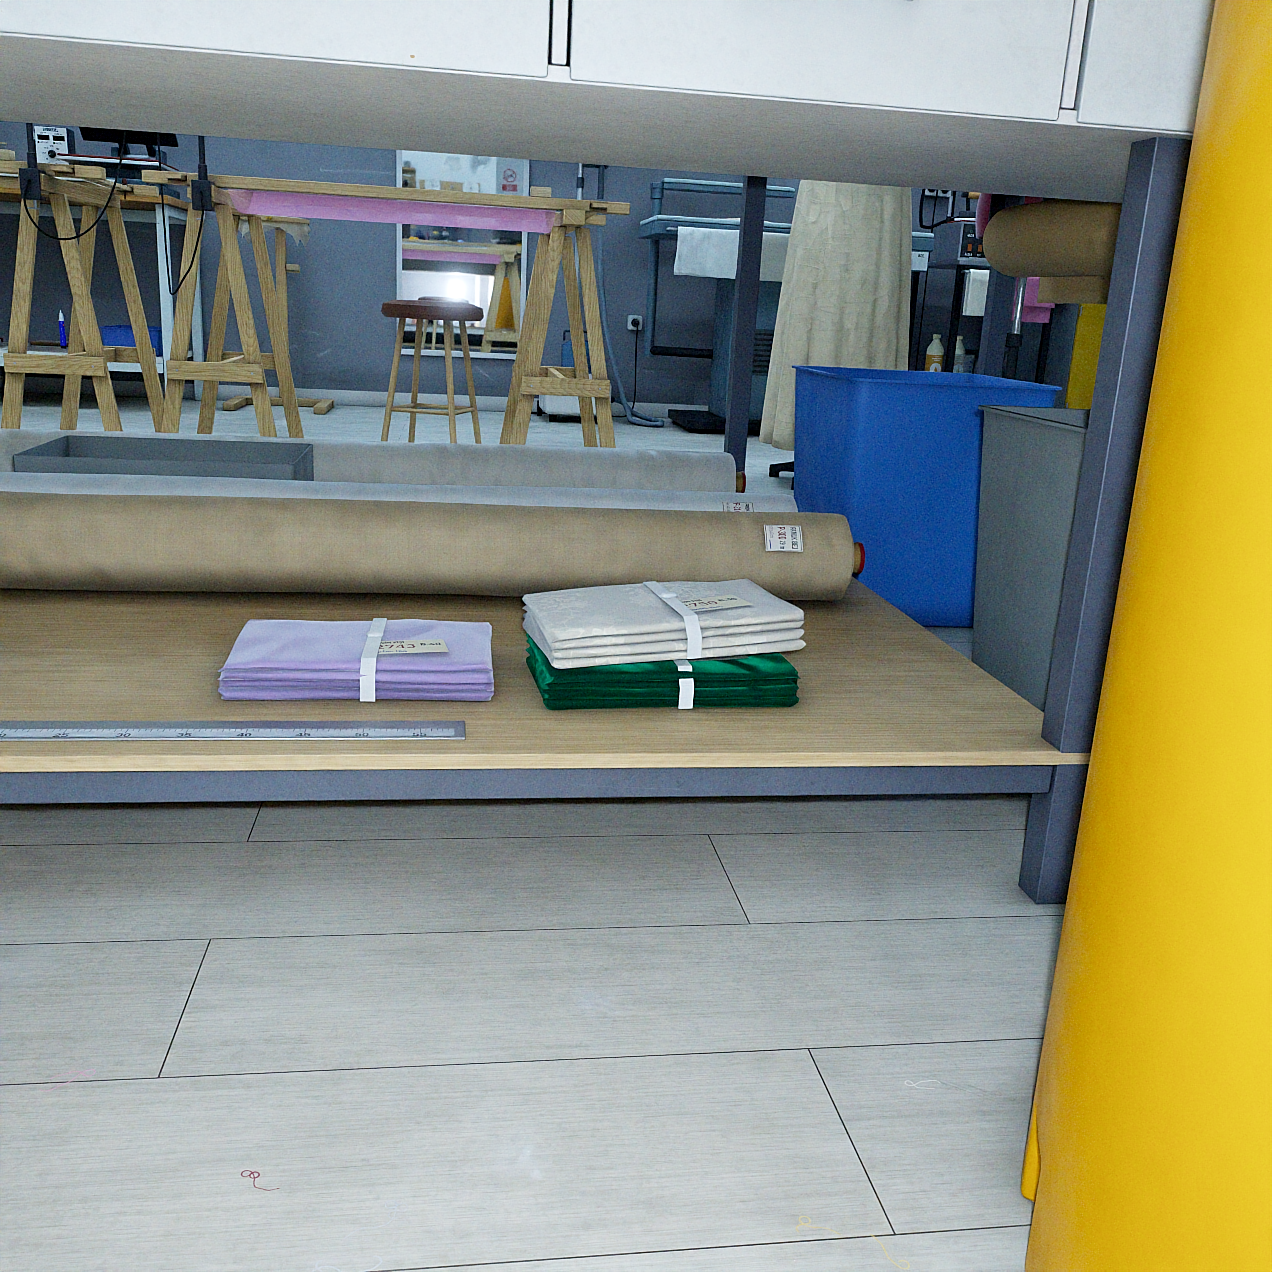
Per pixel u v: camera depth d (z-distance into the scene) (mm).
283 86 962
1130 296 1008
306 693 1140
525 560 1511
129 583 1463
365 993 954
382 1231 714
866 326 3621
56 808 1251
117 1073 842
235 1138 785
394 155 5409
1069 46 924
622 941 1053
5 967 962
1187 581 528
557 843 1235
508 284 5624
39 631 1312
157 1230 705
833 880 1188
